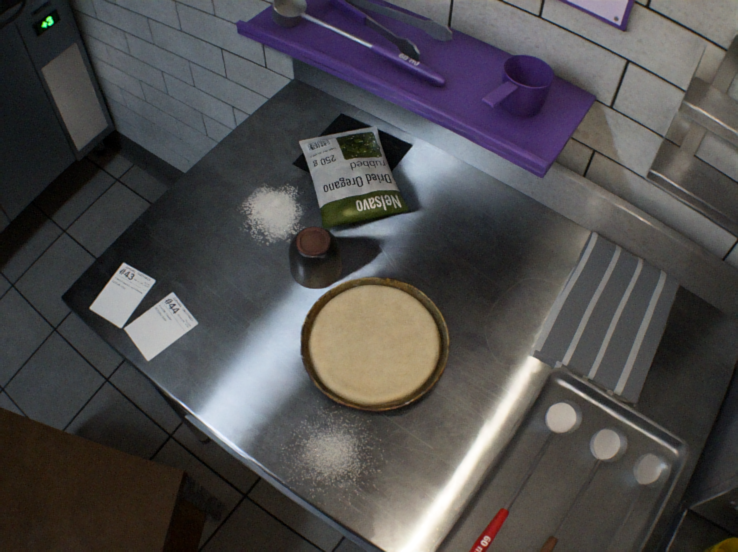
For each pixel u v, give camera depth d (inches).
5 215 76.25
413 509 33.11
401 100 34.68
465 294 40.48
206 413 35.78
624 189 40.29
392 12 38.25
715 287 38.83
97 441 68.95
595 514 32.61
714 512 30.97
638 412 35.15
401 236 42.75
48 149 77.79
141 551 46.72
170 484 50.26
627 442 33.29
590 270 41.30
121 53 69.69
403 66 35.56
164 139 80.50
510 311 39.88
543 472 34.10
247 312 39.45
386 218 43.52
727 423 34.97
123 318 38.87
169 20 58.01
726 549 30.54
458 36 38.24
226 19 52.59
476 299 40.30
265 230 42.79
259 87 57.90
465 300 40.25
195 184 44.87
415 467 34.44
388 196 42.61
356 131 46.34
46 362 74.10
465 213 43.91
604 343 38.45
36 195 80.01
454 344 38.60
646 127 35.46
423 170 45.89
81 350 75.34
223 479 67.63
